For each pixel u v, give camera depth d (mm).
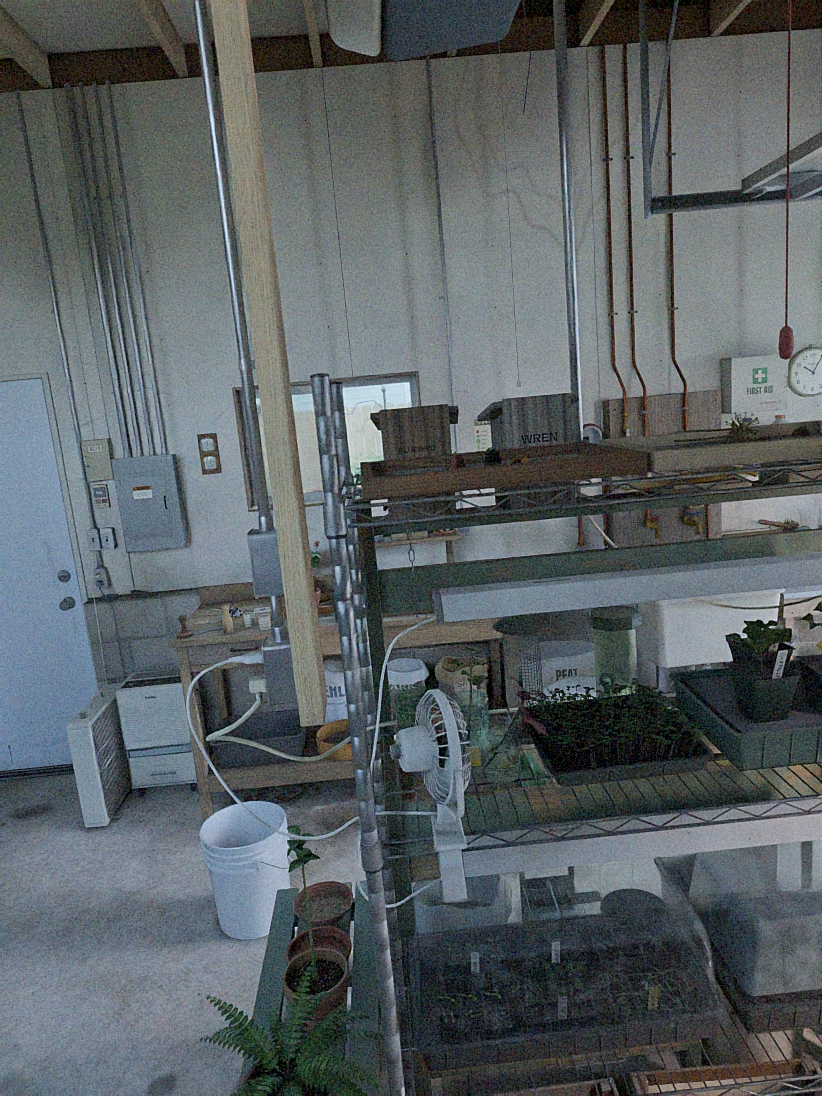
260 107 3418
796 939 1459
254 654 1199
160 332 3587
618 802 1649
